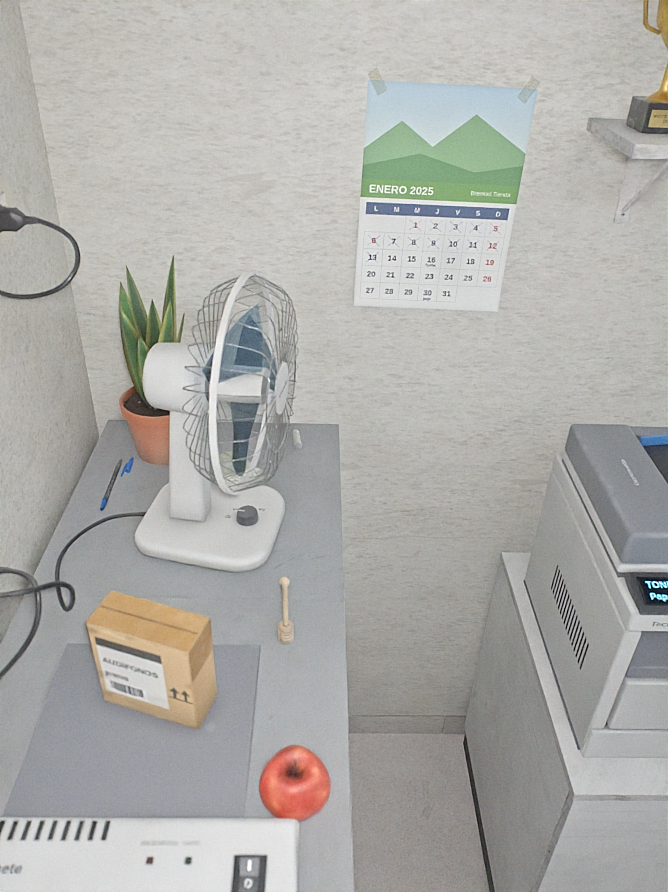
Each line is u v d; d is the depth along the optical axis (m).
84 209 1.179
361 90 1.086
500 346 1.331
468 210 1.189
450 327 1.308
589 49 1.060
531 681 1.348
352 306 1.282
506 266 1.244
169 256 1.226
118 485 1.211
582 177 1.162
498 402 1.399
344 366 1.349
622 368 1.360
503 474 1.497
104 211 1.182
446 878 1.671
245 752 0.771
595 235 1.216
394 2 1.023
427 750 1.944
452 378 1.367
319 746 0.818
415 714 1.949
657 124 1.005
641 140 0.970
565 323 1.307
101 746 0.771
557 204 1.186
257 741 0.821
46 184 1.130
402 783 1.863
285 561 1.070
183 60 1.060
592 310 1.293
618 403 1.404
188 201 1.174
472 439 1.446
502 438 1.446
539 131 1.122
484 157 1.142
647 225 1.208
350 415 1.410
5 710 0.844
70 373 1.256
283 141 1.125
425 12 1.030
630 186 1.167
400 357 1.340
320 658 0.922
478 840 1.746
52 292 0.864
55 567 1.044
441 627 1.756
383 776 1.877
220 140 1.123
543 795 1.267
